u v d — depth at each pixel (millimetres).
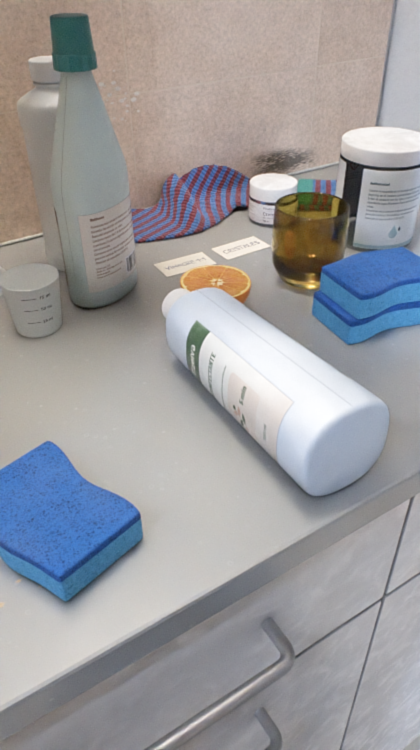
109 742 420
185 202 785
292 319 601
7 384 523
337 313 563
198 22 740
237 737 555
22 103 594
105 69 708
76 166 537
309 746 701
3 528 363
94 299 614
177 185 796
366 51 899
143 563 374
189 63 760
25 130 608
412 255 593
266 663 501
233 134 848
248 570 371
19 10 631
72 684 328
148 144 786
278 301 630
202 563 374
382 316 567
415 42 959
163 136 792
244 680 495
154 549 383
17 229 750
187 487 424
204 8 735
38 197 652
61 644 333
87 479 432
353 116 950
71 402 502
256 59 808
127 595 357
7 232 745
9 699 310
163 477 432
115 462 445
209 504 412
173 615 349
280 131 889
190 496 418
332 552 459
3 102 667
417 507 505
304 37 830
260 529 394
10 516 371
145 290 653
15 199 729
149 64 733
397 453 448
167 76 753
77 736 391
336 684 635
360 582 523
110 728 410
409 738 1006
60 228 576
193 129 810
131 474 435
